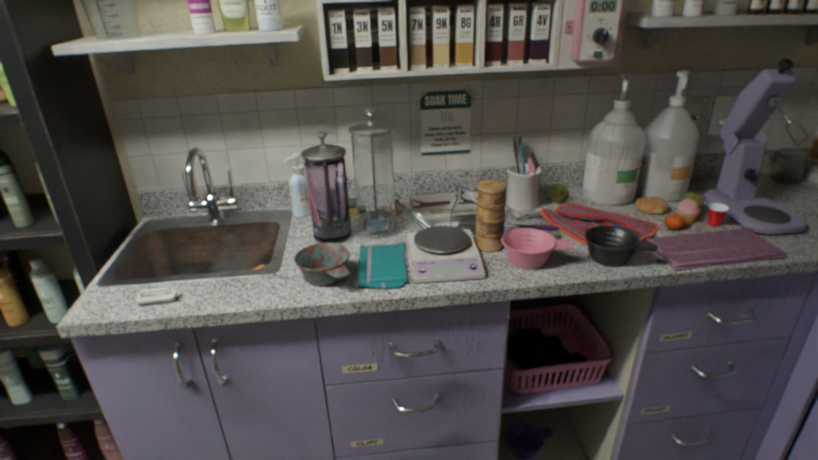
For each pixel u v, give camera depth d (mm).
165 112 1426
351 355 1221
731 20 1286
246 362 1197
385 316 1179
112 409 1220
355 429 1336
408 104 1492
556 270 1215
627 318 1376
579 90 1527
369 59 1291
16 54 1056
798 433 1746
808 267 1224
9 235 1252
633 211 1489
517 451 1666
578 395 1428
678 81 1449
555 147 1604
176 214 1558
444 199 1584
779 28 1511
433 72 1298
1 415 1511
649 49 1501
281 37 1194
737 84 1571
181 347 1153
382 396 1292
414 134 1535
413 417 1339
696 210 1394
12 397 1537
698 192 1599
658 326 1286
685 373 1377
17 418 1504
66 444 1643
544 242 1263
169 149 1475
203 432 1285
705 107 1589
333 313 1133
